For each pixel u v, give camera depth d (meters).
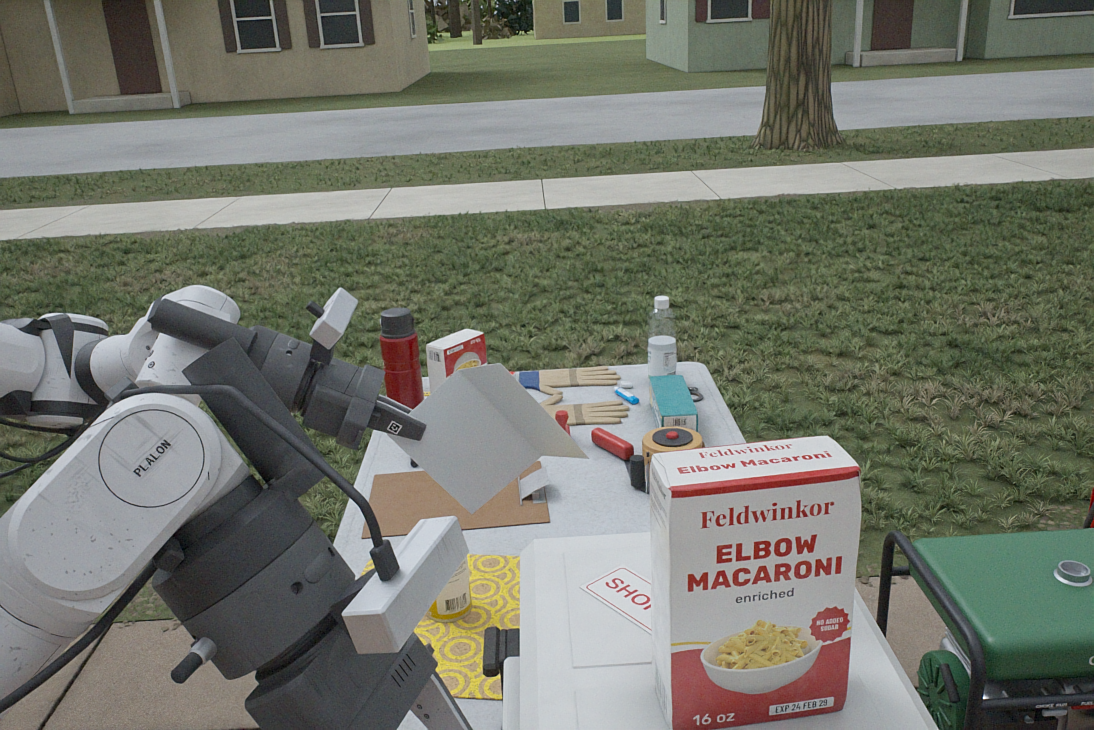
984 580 1.838
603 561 0.812
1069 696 1.666
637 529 1.523
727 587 0.576
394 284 5.645
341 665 0.506
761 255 5.963
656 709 0.637
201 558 0.472
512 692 0.705
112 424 0.449
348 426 0.943
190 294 0.958
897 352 4.202
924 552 1.950
